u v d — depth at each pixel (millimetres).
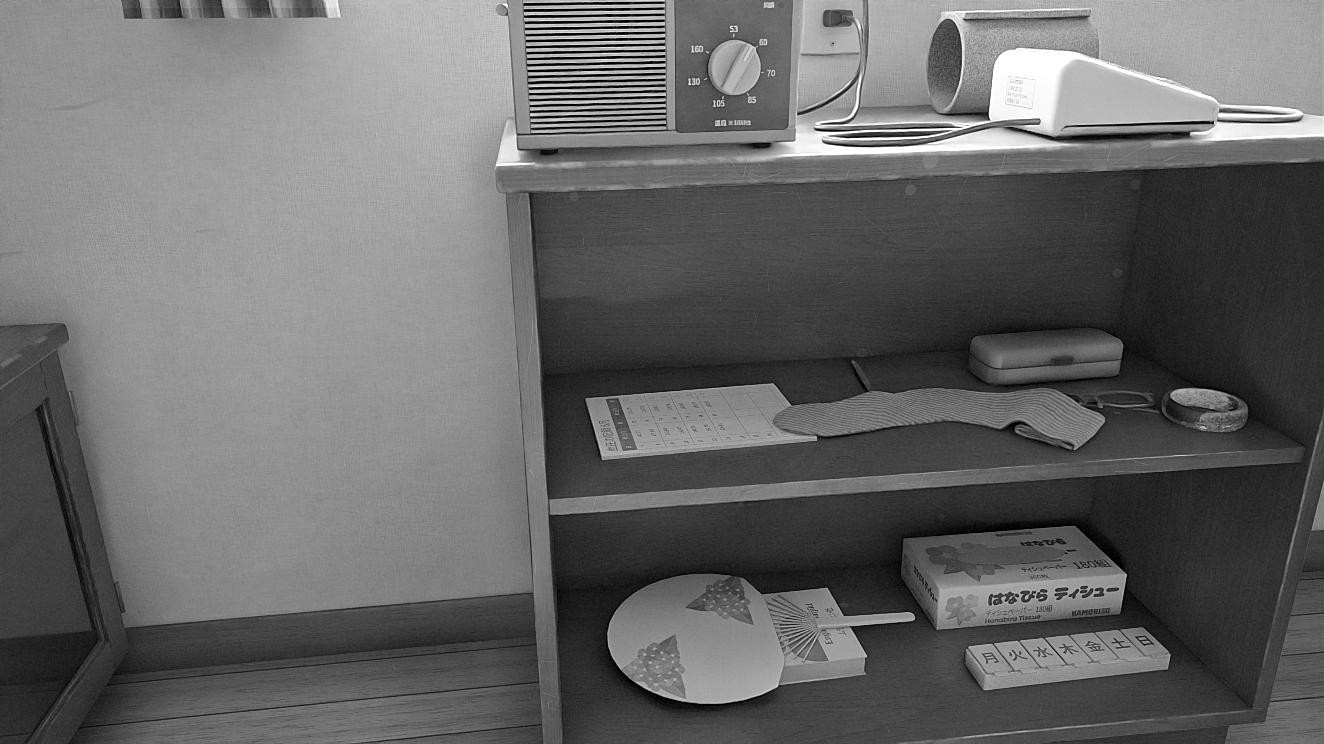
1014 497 1261
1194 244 1049
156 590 1181
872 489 870
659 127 749
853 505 1235
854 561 1264
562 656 1098
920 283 1142
